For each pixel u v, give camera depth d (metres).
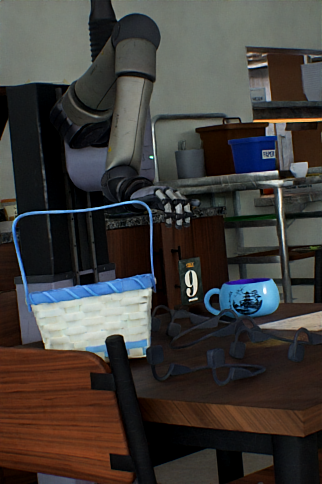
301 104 5.626
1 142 4.050
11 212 3.893
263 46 5.165
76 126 2.243
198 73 4.832
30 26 4.164
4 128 3.987
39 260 2.433
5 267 3.437
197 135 4.813
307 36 5.419
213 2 4.923
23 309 2.450
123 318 1.579
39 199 2.419
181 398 1.319
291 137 6.698
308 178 4.252
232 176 4.267
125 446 1.270
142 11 4.598
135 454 1.255
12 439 1.407
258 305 1.982
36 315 1.589
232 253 4.950
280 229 4.131
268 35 5.196
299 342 1.627
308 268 5.349
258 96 5.497
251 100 5.079
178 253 3.947
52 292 1.566
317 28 5.483
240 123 4.565
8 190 4.067
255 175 4.188
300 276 5.301
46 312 1.573
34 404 1.357
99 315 1.578
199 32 4.847
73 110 2.222
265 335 1.600
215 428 1.332
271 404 1.232
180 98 4.744
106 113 2.239
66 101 2.232
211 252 4.122
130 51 2.023
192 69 4.806
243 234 5.009
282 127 6.738
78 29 4.338
